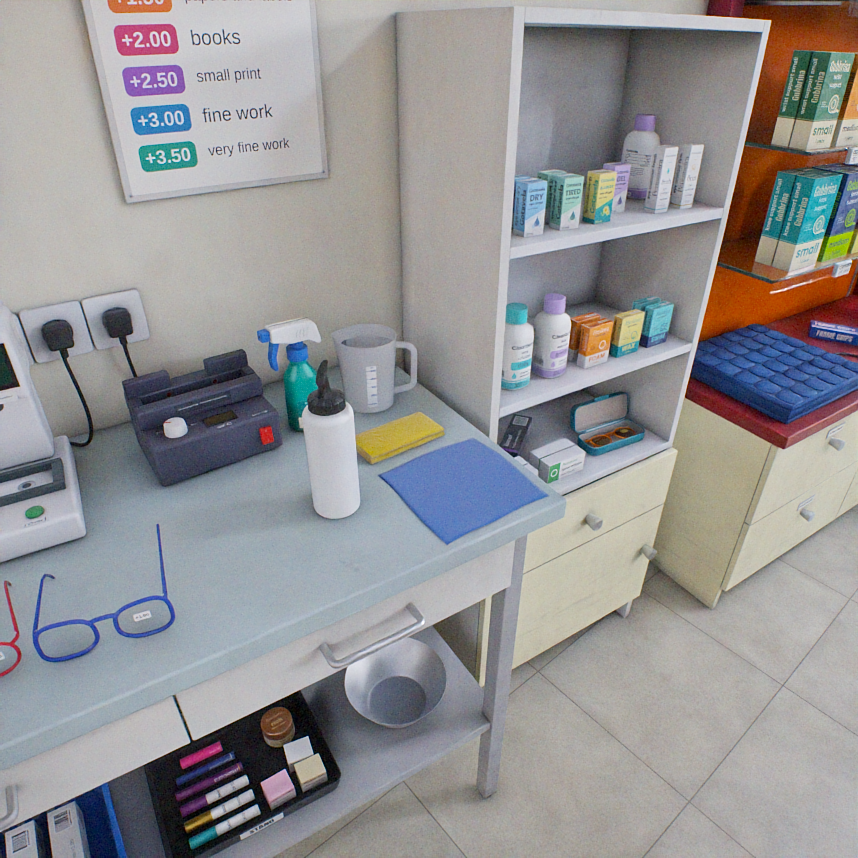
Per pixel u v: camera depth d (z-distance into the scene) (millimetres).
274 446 973
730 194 1156
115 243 920
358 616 802
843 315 2078
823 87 1222
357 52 976
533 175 1257
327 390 765
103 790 988
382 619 831
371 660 1257
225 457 930
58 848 950
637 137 1158
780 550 1839
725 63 1077
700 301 1270
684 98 1165
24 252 861
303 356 966
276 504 870
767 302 1948
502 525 834
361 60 985
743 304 1877
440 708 1218
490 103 851
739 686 1588
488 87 845
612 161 1351
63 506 795
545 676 1622
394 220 1150
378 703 1224
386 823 1313
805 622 1760
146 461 956
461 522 837
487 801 1352
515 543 941
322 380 747
